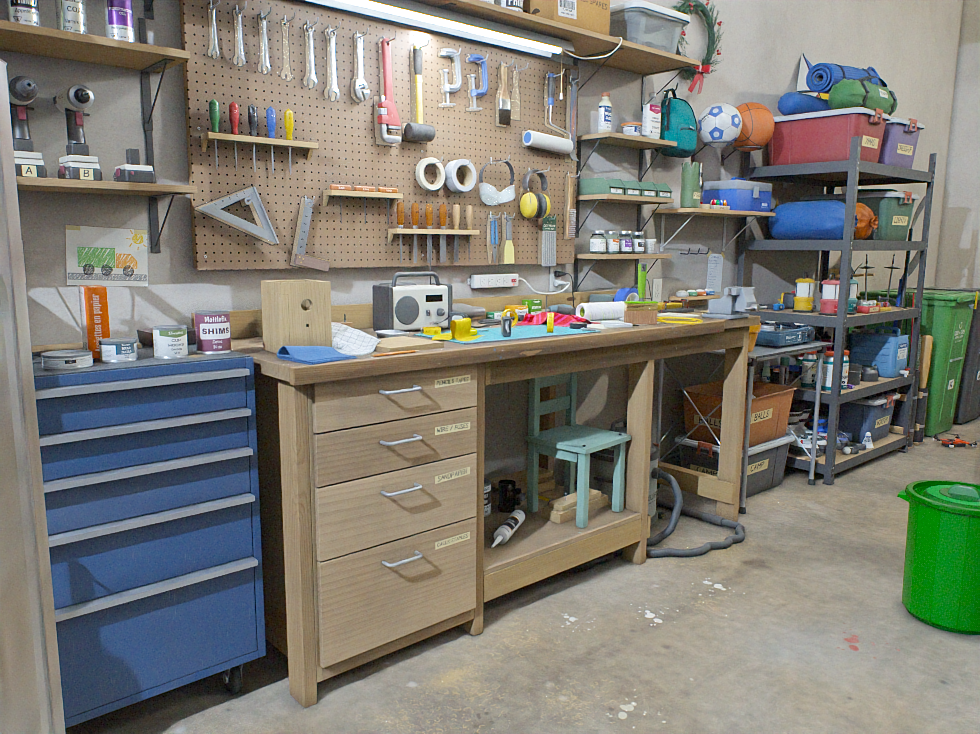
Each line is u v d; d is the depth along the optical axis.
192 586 1.901
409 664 2.252
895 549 3.129
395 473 2.108
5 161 0.343
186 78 2.198
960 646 2.375
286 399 1.930
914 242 4.287
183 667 1.912
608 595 2.702
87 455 1.703
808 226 3.964
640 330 2.696
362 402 2.009
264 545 2.214
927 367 4.698
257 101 2.323
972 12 5.851
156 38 2.157
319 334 2.082
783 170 3.976
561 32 2.836
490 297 3.037
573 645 2.365
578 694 2.108
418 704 2.057
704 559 3.016
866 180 4.624
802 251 4.733
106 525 1.741
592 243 3.323
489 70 2.892
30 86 1.788
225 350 1.968
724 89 3.980
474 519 2.326
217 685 2.138
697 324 2.922
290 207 2.435
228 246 2.320
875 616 2.563
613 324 2.741
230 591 1.969
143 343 2.110
